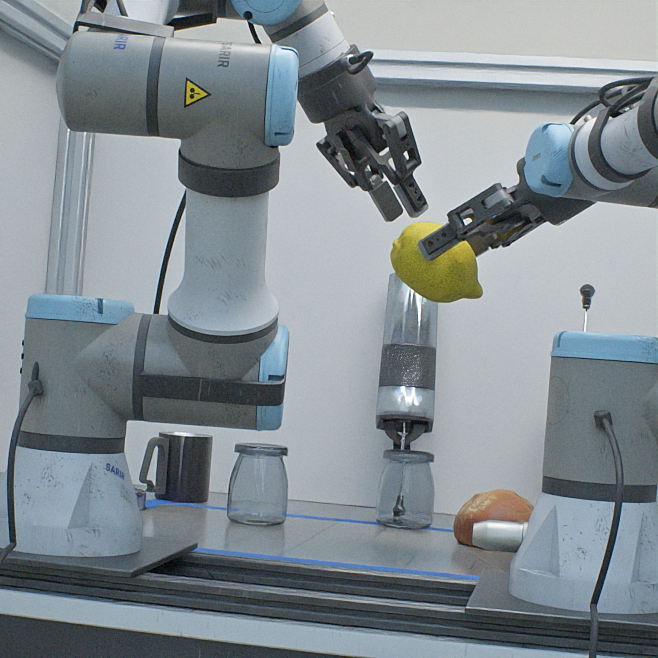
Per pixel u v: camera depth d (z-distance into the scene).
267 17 1.133
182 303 1.057
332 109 1.254
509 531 1.033
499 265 1.787
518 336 1.779
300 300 1.831
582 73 1.746
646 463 1.000
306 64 1.247
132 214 1.876
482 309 1.788
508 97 1.792
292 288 1.833
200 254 1.031
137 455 1.862
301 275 1.832
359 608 0.986
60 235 1.853
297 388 1.827
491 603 0.979
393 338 1.732
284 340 1.086
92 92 0.960
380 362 1.809
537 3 1.888
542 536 1.010
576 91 1.765
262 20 1.134
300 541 1.423
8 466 0.997
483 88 1.795
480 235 1.286
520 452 1.773
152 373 1.067
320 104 1.256
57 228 1.852
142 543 1.145
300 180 1.836
